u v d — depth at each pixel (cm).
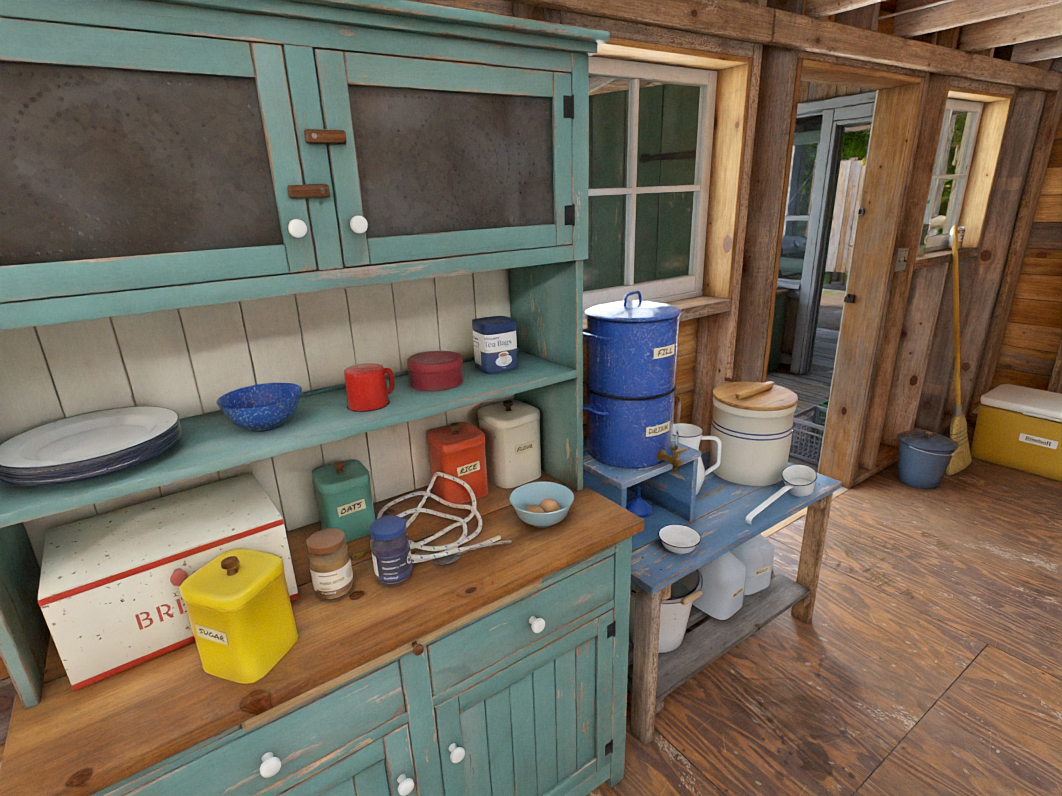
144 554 95.8
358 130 93.6
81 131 74.5
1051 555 250.2
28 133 71.7
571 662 136.2
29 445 94.5
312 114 88.5
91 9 71.5
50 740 83.9
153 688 92.2
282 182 88.5
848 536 269.9
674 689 174.2
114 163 77.2
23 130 71.4
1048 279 351.1
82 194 76.2
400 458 147.2
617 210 255.8
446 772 120.7
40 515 83.8
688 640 190.7
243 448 100.0
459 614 108.3
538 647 127.2
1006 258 354.2
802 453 346.1
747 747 170.6
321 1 83.0
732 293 209.6
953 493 302.6
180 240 83.7
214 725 86.1
